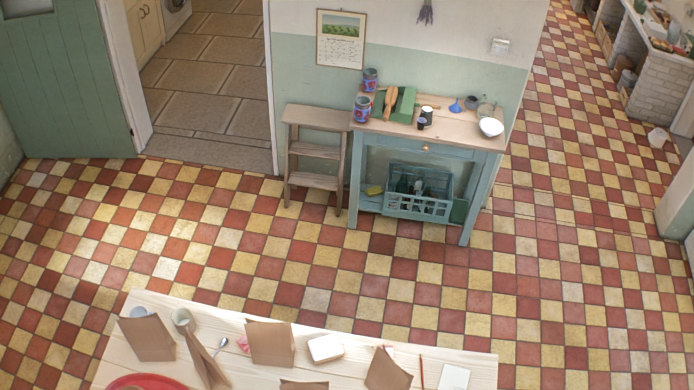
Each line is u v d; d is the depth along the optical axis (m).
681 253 3.185
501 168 3.661
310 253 3.093
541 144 3.870
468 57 2.574
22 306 2.662
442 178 3.165
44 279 2.813
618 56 4.535
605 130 4.064
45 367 2.419
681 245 3.232
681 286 2.985
